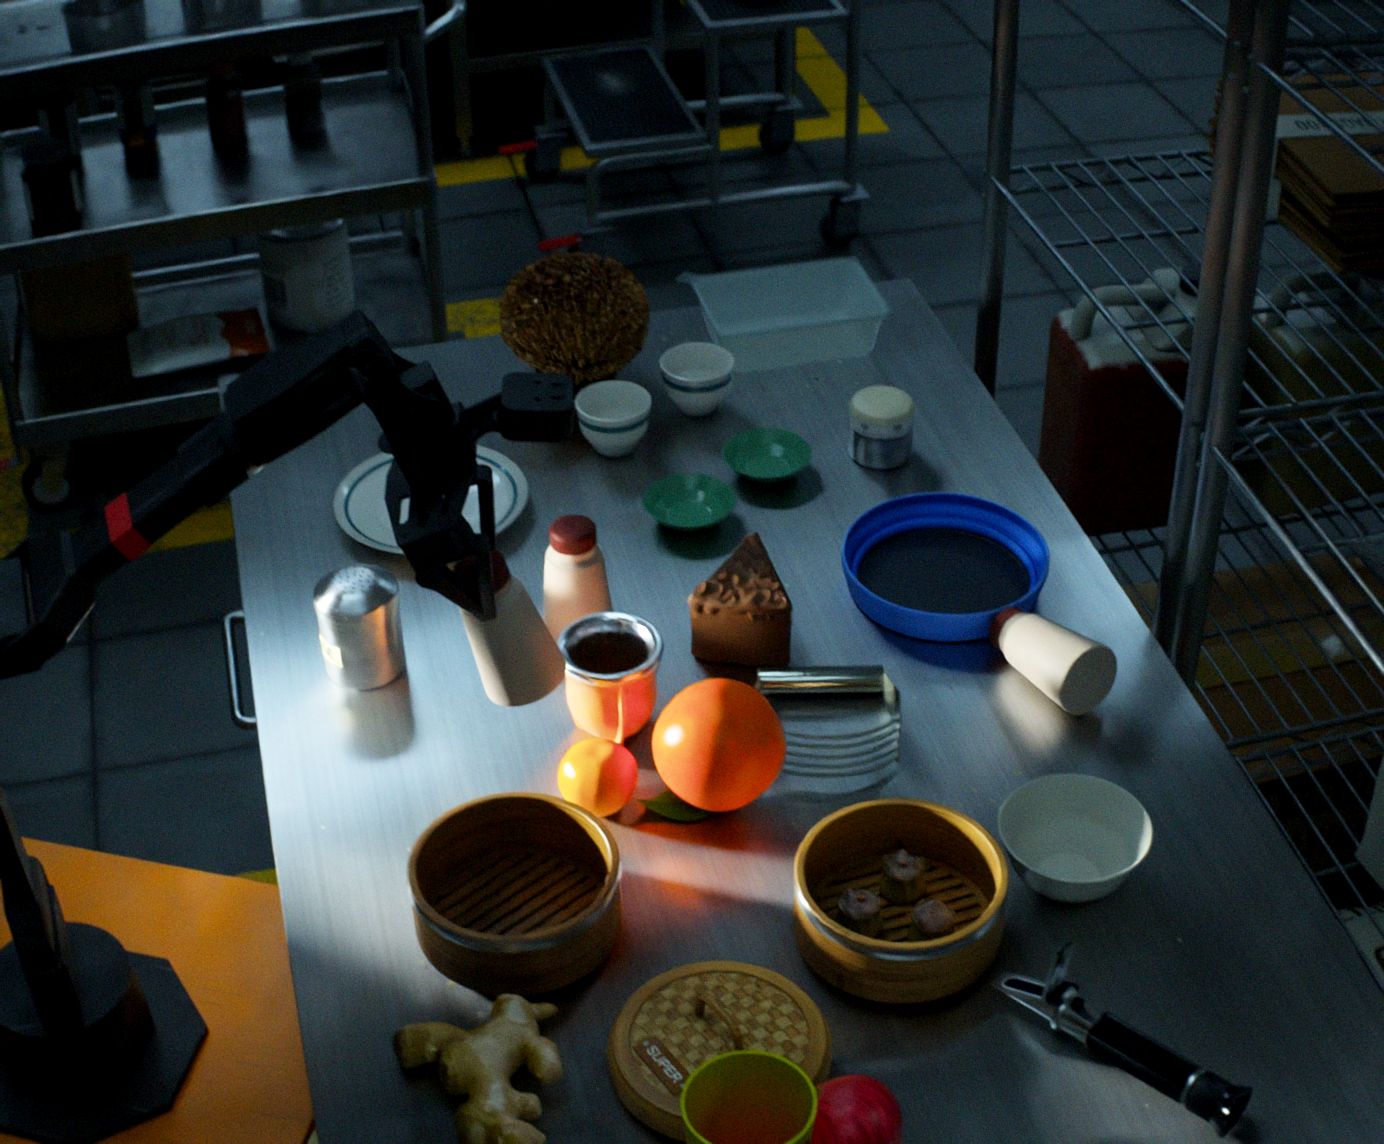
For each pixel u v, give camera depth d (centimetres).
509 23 436.9
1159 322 180.4
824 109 449.1
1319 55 146.6
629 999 139.3
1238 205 152.3
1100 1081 136.0
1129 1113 133.6
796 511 189.1
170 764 282.2
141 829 271.8
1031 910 149.0
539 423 133.5
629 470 194.8
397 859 154.4
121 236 302.3
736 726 151.0
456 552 133.0
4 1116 152.5
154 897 173.2
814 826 156.5
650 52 407.8
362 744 164.8
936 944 138.0
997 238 208.3
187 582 315.5
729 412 202.5
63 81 284.7
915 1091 135.9
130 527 131.5
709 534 186.5
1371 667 222.7
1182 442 170.4
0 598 133.6
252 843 269.7
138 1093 154.8
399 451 134.6
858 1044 139.4
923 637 173.5
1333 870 179.3
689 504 189.6
